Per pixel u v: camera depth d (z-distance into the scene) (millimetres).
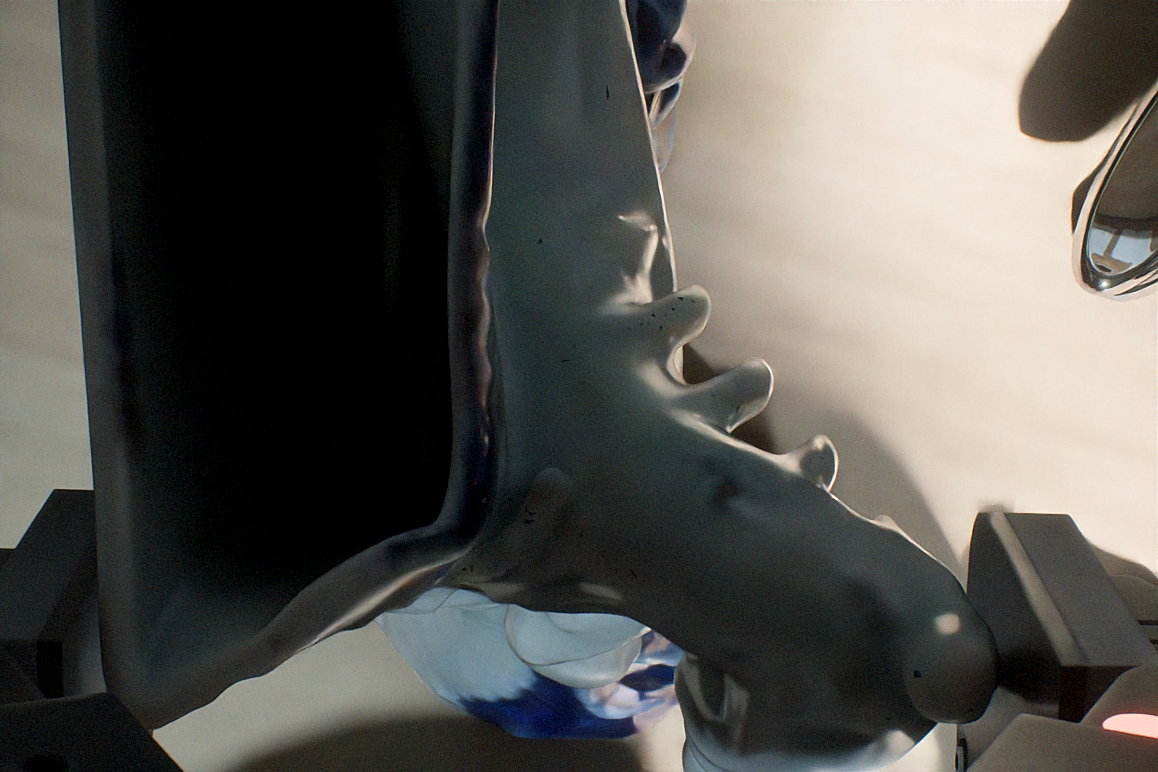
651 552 176
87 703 135
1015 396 313
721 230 313
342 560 198
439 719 310
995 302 314
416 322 291
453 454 172
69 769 126
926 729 183
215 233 222
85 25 175
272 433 241
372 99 292
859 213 314
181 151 209
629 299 198
